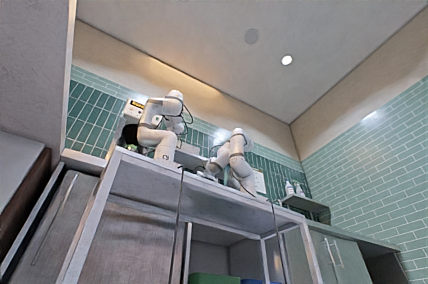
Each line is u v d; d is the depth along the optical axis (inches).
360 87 104.30
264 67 111.02
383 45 100.97
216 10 91.67
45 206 33.57
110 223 34.60
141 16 93.60
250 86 119.55
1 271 25.47
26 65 22.88
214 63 109.57
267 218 40.01
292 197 90.28
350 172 94.77
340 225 91.01
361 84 104.36
